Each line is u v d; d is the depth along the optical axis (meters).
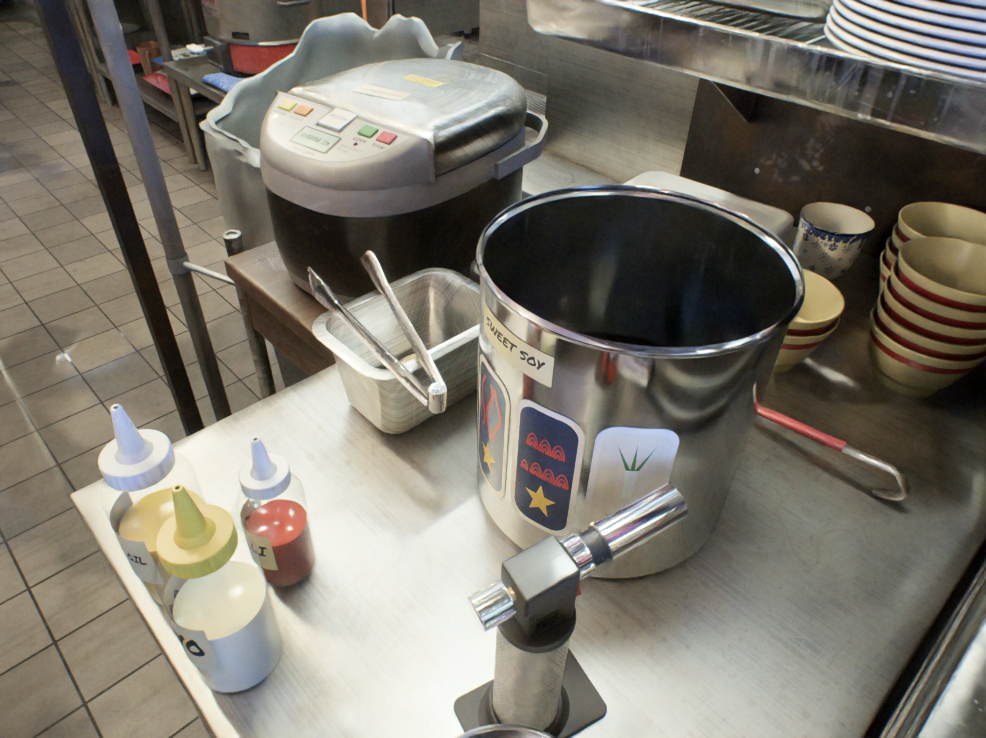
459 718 0.472
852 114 0.549
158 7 2.544
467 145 0.802
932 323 0.674
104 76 3.332
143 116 0.947
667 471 0.480
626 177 1.276
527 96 3.679
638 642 0.522
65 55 1.026
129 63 0.907
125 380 1.835
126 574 0.558
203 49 2.399
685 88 1.116
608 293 0.651
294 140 0.795
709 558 0.582
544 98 3.664
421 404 0.672
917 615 0.546
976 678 0.320
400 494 0.628
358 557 0.575
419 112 0.808
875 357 0.751
